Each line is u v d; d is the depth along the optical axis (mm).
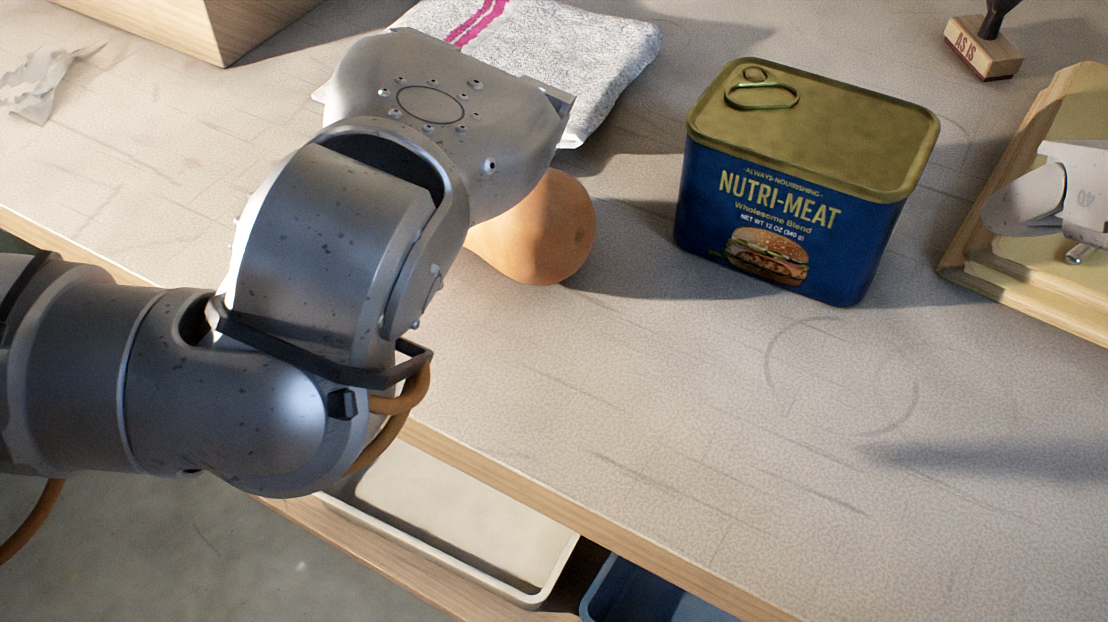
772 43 678
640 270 516
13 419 246
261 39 672
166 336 249
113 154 588
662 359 472
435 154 272
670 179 571
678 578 415
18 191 563
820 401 453
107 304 258
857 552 398
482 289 506
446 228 265
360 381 247
